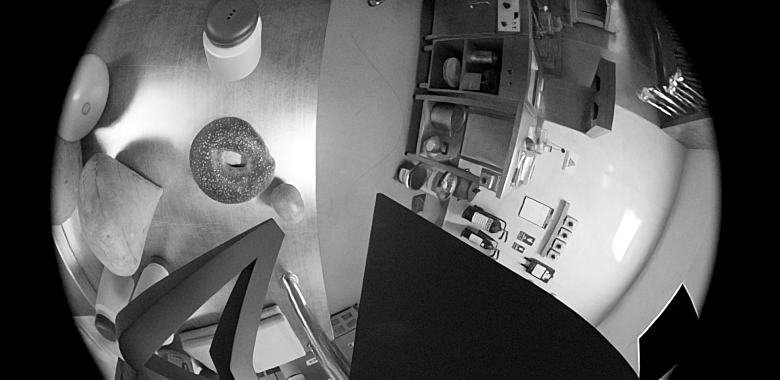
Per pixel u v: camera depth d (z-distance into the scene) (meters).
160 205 0.119
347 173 1.362
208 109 0.133
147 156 0.093
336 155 1.246
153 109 0.082
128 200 0.057
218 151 0.142
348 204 1.478
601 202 0.978
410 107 1.494
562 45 0.880
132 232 0.059
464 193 1.812
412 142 1.674
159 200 0.117
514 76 0.812
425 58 1.368
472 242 2.174
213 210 0.175
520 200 1.649
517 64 0.770
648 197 0.540
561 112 1.034
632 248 0.685
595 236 1.039
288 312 0.315
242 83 0.148
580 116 0.909
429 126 1.496
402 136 1.567
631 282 0.637
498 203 1.847
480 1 0.744
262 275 0.059
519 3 0.571
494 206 1.890
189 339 0.150
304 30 0.161
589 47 0.668
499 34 0.781
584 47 0.710
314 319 0.228
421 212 2.228
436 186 1.641
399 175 1.672
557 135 1.232
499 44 0.882
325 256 1.521
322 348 0.188
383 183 1.638
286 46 0.159
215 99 0.135
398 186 1.780
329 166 1.244
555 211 1.369
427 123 1.467
